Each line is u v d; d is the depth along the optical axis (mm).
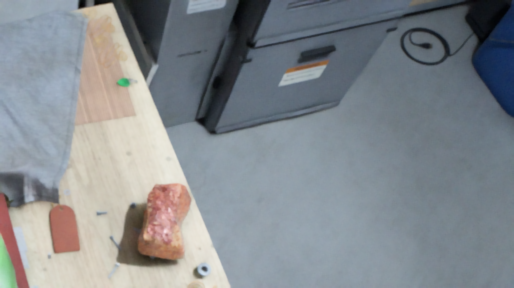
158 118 1176
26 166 1099
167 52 1848
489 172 2224
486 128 2304
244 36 1814
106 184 1113
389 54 2435
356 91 2354
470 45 2469
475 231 2122
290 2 1663
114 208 1094
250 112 2158
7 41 1236
